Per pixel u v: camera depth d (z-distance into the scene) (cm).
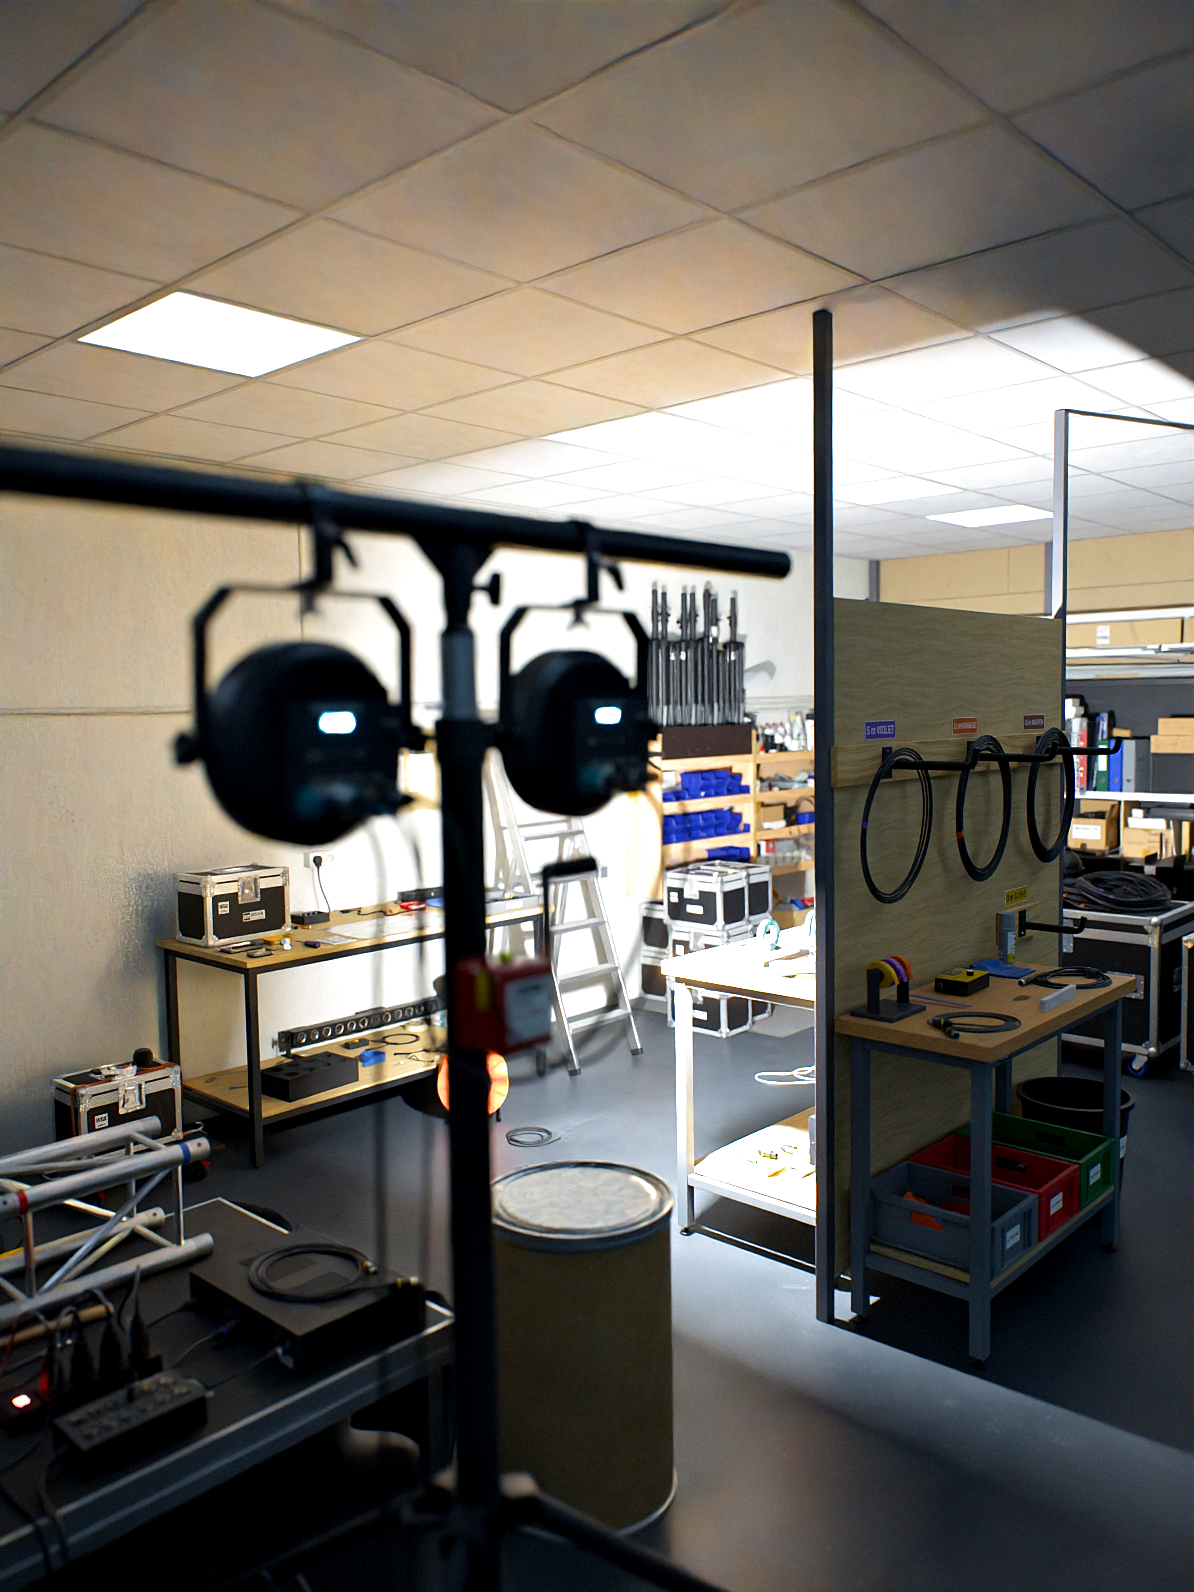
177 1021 500.3
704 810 758.8
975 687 390.9
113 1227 280.6
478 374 377.5
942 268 291.1
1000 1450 281.2
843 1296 355.1
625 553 170.4
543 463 517.7
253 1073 458.1
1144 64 198.1
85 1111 430.5
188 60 192.8
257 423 437.1
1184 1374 311.4
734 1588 238.7
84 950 477.5
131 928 491.2
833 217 259.4
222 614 515.4
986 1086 308.9
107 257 275.6
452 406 417.1
